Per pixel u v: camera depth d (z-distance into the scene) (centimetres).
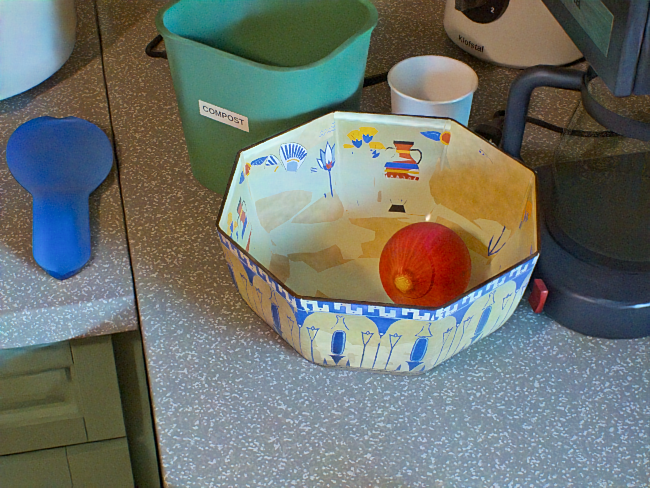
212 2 104.0
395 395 86.5
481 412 85.2
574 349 90.3
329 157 95.8
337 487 79.8
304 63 107.1
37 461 109.2
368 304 76.7
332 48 104.5
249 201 91.6
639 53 73.4
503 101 117.5
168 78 120.5
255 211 92.7
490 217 92.8
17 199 104.6
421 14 131.4
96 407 106.4
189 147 103.9
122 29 128.4
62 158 108.4
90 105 116.5
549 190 98.7
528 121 114.2
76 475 111.5
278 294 79.4
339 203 97.5
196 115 99.8
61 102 116.9
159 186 106.2
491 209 92.5
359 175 96.9
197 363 88.9
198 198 104.8
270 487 79.8
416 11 131.9
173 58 97.2
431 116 93.8
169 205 104.0
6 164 108.7
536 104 117.2
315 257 95.6
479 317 81.2
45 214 101.0
